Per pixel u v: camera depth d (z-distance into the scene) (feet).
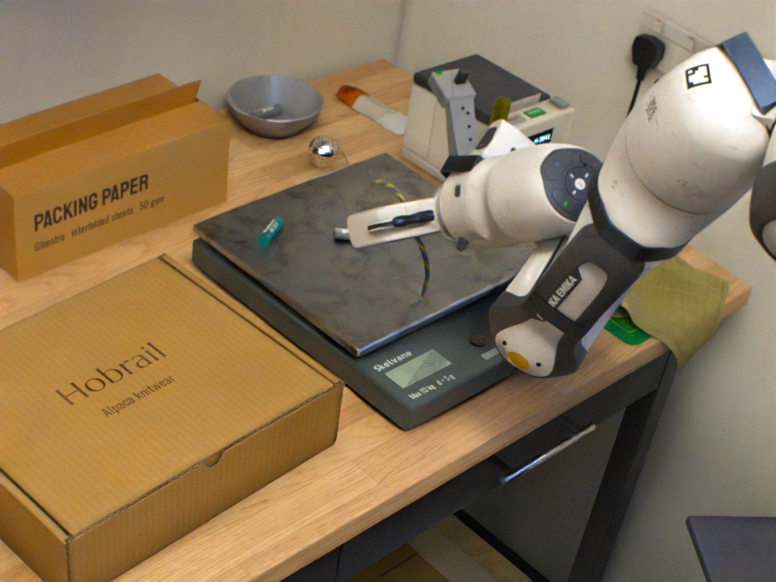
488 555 7.540
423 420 4.627
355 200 5.245
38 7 5.004
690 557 6.906
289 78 6.019
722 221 5.766
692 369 6.310
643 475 6.893
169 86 5.345
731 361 6.106
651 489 6.896
